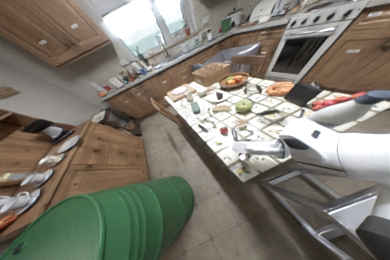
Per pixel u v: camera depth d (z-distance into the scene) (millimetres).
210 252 694
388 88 802
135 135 1758
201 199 912
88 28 1040
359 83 898
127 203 424
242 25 1329
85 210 361
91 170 742
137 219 392
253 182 866
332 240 573
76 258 273
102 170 806
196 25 1577
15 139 761
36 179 541
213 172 1029
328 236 519
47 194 493
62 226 350
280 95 538
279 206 725
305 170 659
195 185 1006
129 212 392
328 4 794
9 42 1042
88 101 1815
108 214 344
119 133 1335
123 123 2295
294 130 135
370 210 259
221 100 674
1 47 1046
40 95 1194
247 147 183
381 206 101
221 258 662
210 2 1427
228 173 976
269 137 422
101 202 376
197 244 739
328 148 120
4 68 1086
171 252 757
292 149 148
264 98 577
